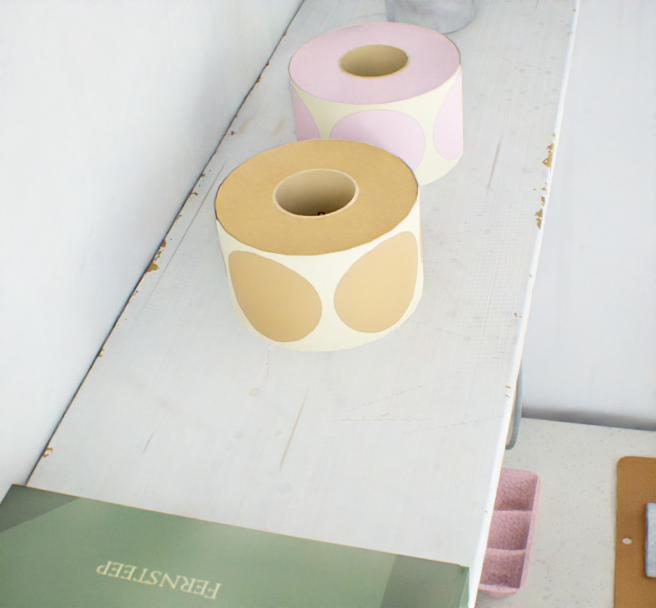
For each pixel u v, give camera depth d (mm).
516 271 568
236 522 463
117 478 487
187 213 632
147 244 599
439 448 483
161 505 473
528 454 1209
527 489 1148
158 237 612
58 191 497
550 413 1280
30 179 471
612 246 1105
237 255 519
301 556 420
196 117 648
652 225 1077
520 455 1209
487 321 542
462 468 474
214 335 552
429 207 615
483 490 464
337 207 560
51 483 487
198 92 647
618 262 1116
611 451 1200
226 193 541
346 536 452
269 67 752
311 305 517
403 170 542
